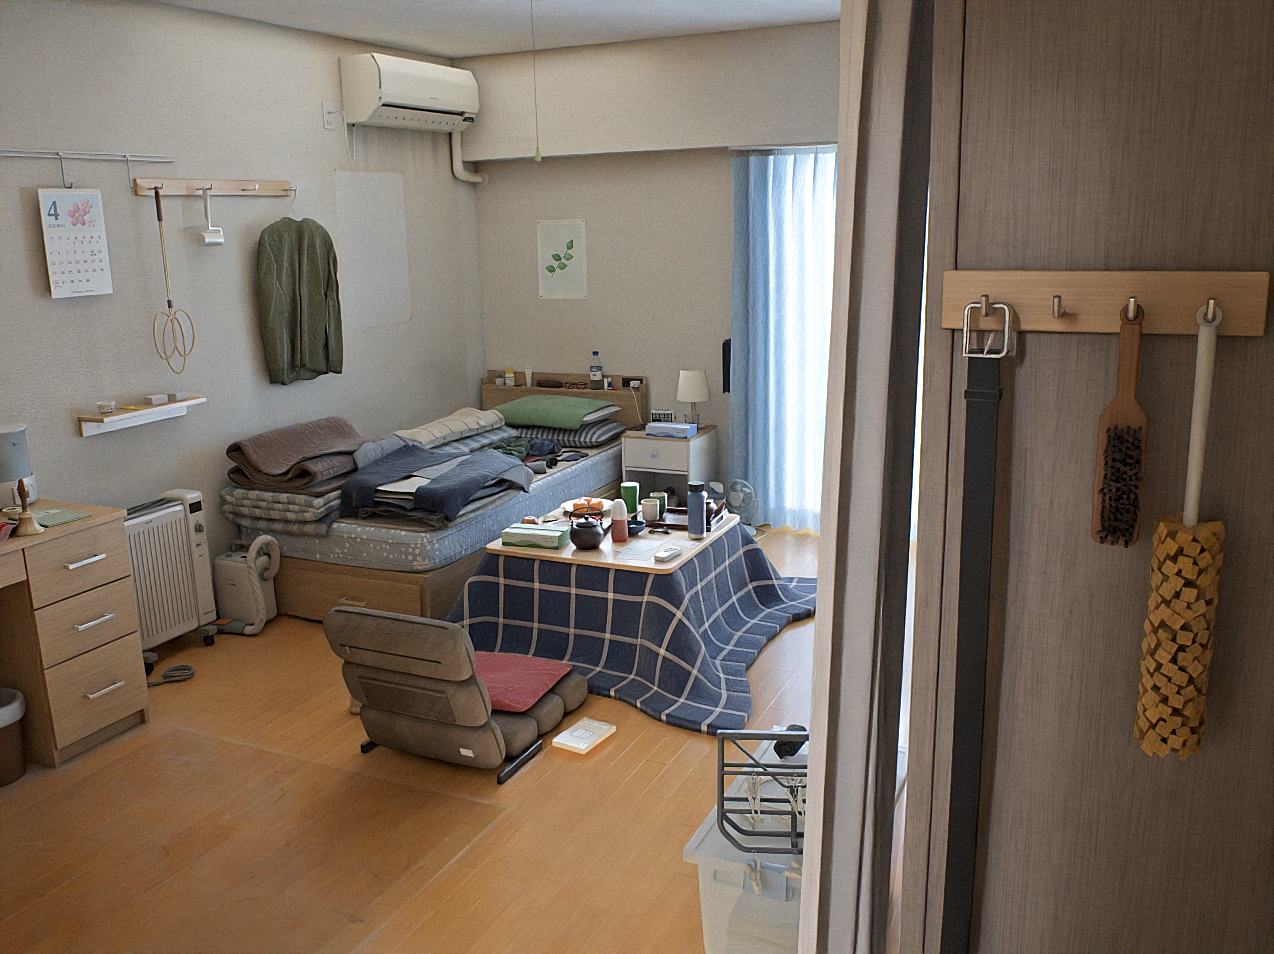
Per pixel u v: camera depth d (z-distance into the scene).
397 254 5.413
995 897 1.267
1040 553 1.158
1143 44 1.012
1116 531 1.058
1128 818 1.180
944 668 1.231
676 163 5.475
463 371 6.026
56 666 3.185
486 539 4.468
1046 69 1.052
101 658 3.329
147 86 3.979
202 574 4.132
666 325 5.696
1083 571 1.143
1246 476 1.057
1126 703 1.154
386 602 4.198
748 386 5.451
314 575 4.327
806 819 1.401
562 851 2.753
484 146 5.709
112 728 3.429
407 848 2.781
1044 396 1.121
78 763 3.258
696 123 5.201
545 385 5.977
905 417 1.389
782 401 5.365
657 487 5.866
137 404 4.055
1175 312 1.034
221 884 2.638
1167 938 1.191
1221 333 1.022
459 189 5.853
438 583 4.177
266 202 4.577
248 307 4.533
